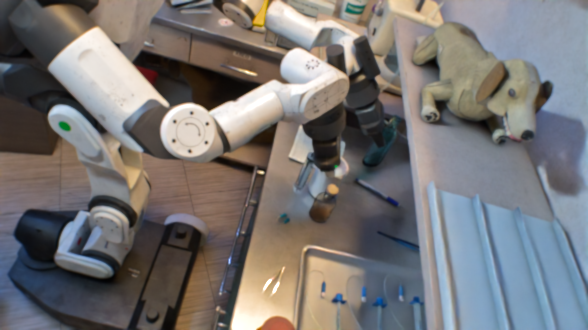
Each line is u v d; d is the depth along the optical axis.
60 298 1.340
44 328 1.408
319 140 0.776
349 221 0.967
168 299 1.425
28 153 1.878
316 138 0.774
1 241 1.571
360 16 1.856
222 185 2.079
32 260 1.378
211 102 2.114
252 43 1.568
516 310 0.454
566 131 0.647
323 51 1.273
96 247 1.295
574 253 0.564
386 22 1.195
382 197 1.050
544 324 0.450
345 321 0.790
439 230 0.491
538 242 0.542
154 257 1.530
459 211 0.541
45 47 0.477
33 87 0.804
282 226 0.906
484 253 0.500
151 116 0.531
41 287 1.345
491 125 0.697
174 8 1.597
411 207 1.054
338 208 0.985
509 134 0.523
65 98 0.828
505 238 0.530
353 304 0.820
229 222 1.941
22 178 1.789
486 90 0.555
